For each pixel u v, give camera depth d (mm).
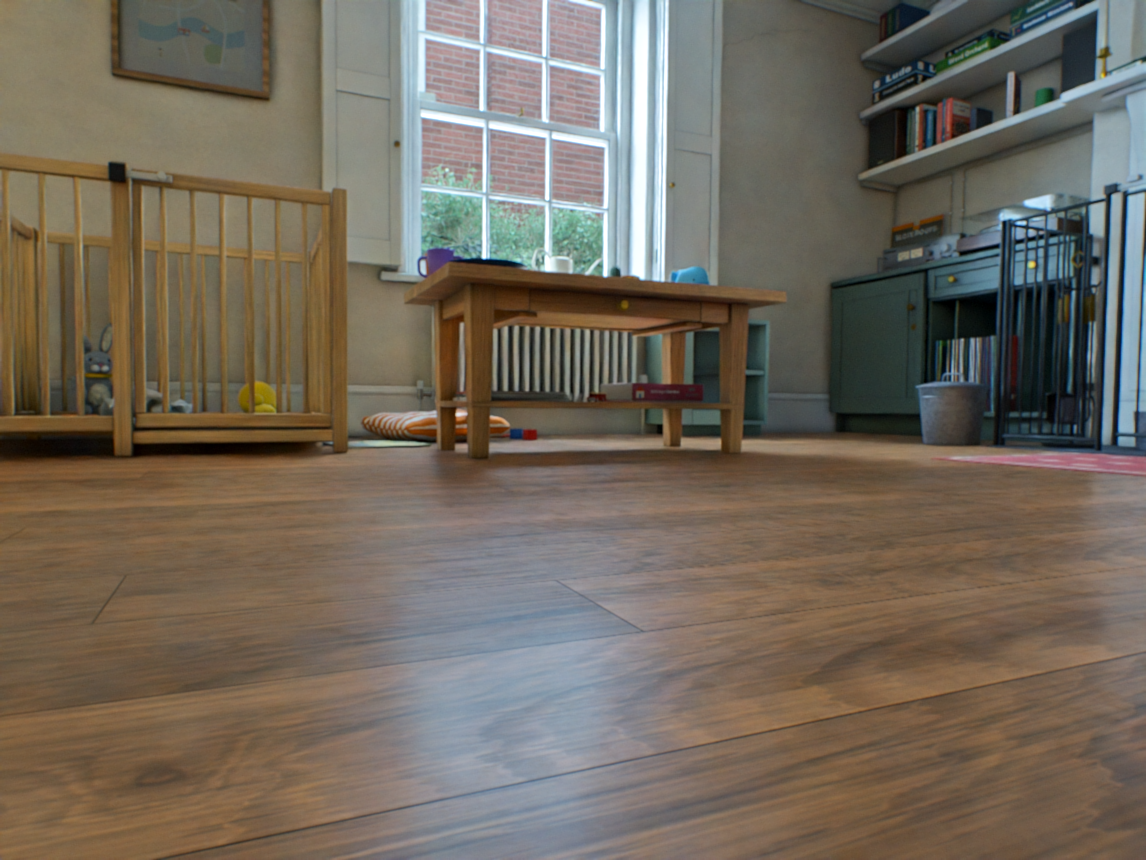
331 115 2688
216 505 936
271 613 461
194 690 338
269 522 808
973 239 3060
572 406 1857
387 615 459
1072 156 3115
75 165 1673
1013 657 393
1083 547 707
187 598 495
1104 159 2645
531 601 495
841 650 402
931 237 3706
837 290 3756
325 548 668
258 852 217
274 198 1845
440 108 3140
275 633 422
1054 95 3182
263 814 237
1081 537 762
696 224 3339
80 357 1696
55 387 2473
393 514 874
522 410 3143
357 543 693
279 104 2731
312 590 519
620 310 1906
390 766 269
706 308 2011
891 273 3447
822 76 3738
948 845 224
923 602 502
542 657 386
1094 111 2649
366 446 2106
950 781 262
